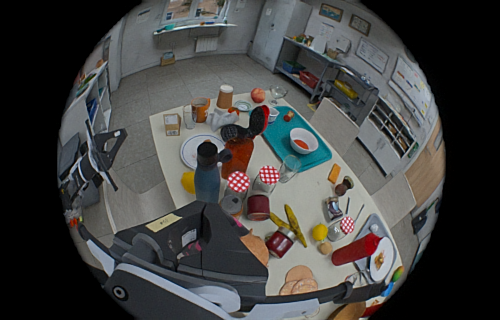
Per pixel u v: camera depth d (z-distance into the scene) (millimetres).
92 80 690
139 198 771
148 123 1695
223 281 61
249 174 663
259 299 54
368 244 354
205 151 355
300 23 2275
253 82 2684
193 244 189
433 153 1082
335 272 466
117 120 1626
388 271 427
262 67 3252
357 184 753
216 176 416
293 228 541
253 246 392
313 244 533
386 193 1030
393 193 964
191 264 65
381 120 1855
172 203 835
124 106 1804
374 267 463
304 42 2210
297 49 2884
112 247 54
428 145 1191
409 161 1696
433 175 1119
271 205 602
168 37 2319
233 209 447
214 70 2760
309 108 2544
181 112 801
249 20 2891
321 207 634
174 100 2023
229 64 3054
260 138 792
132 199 699
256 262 74
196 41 2779
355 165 1985
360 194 718
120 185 588
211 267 66
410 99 1324
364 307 280
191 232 114
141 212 737
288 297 57
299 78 2762
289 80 3088
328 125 1199
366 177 1903
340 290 55
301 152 740
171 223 96
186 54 2955
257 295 54
